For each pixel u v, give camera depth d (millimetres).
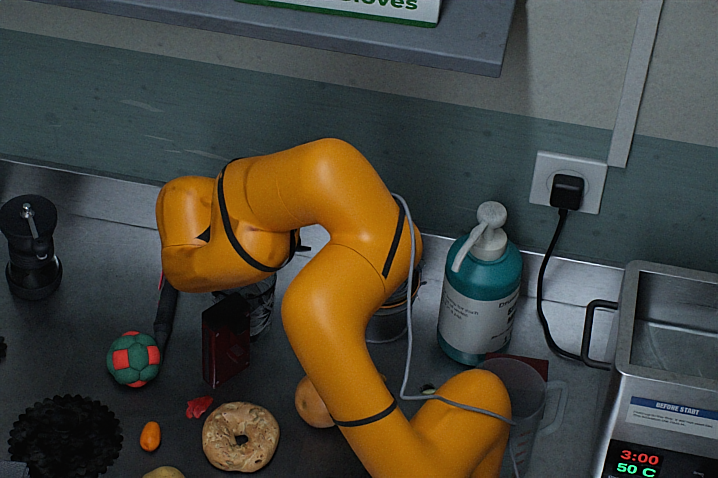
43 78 2184
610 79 1993
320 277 1676
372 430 1696
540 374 2096
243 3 1825
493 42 1793
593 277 2199
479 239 2058
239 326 2052
